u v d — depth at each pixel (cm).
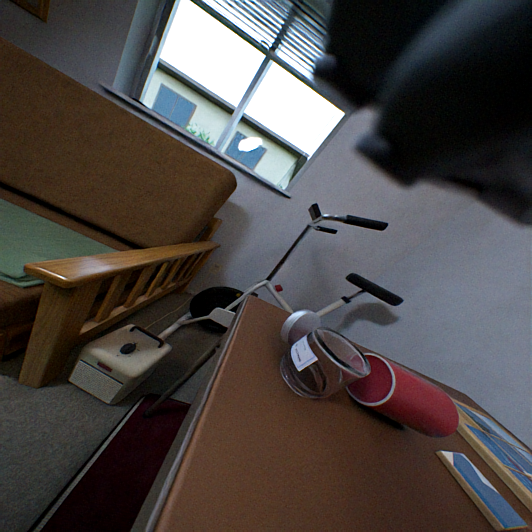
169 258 57.5
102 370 46.7
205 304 90.7
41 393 48.9
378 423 20.5
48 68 61.7
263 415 14.6
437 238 99.6
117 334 52.5
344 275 119.4
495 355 51.2
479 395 48.5
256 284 80.2
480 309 61.5
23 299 37.9
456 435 26.4
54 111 63.8
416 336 72.3
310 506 10.8
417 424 19.0
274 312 34.4
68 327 40.0
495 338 53.6
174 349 82.0
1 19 74.6
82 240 64.6
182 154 70.1
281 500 10.4
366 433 18.2
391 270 111.8
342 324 113.5
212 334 103.5
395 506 13.2
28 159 65.7
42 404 47.2
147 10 74.4
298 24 73.3
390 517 12.4
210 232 98.4
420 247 105.4
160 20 78.2
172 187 71.9
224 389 15.0
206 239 100.3
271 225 107.0
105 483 40.6
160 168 70.2
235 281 125.7
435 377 58.5
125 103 84.9
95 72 80.5
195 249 77.5
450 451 22.3
